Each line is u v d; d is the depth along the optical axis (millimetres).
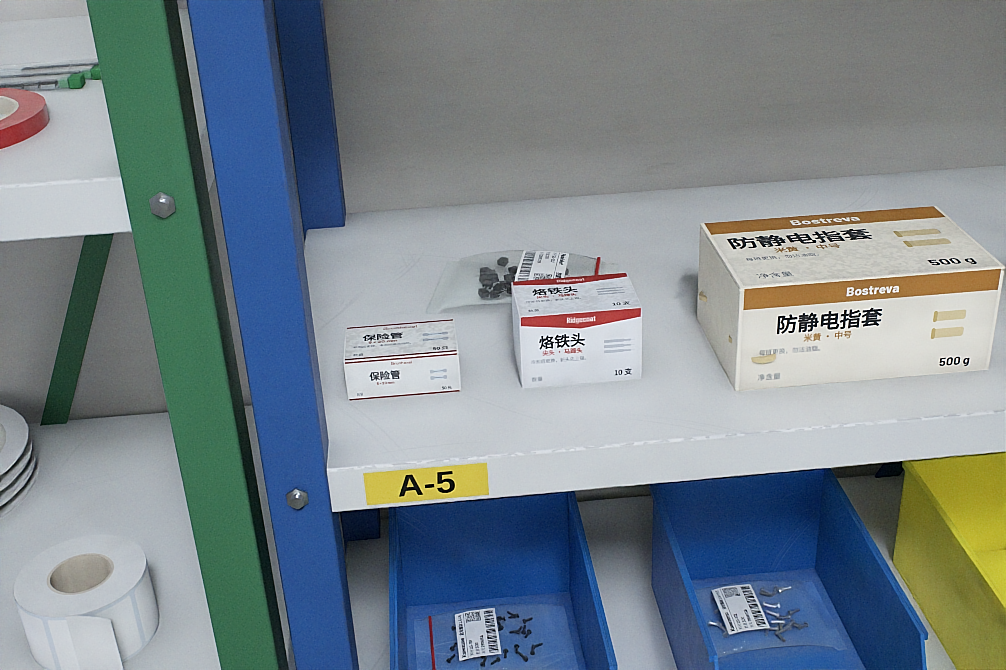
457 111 1002
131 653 800
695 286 858
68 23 901
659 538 997
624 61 995
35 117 649
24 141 640
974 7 1000
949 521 942
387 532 1144
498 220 987
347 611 725
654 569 1034
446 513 999
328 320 836
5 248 1021
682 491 1010
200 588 863
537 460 678
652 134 1026
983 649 896
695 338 788
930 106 1037
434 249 939
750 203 996
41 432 1066
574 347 729
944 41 1011
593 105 1010
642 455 683
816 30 997
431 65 982
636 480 691
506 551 1022
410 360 726
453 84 991
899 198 991
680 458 687
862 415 694
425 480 677
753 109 1024
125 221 592
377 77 983
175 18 568
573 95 1004
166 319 615
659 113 1018
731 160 1044
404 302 856
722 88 1013
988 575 881
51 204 585
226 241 599
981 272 702
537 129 1015
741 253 735
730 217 970
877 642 916
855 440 692
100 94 717
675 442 681
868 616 932
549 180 1037
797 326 708
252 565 690
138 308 1057
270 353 629
